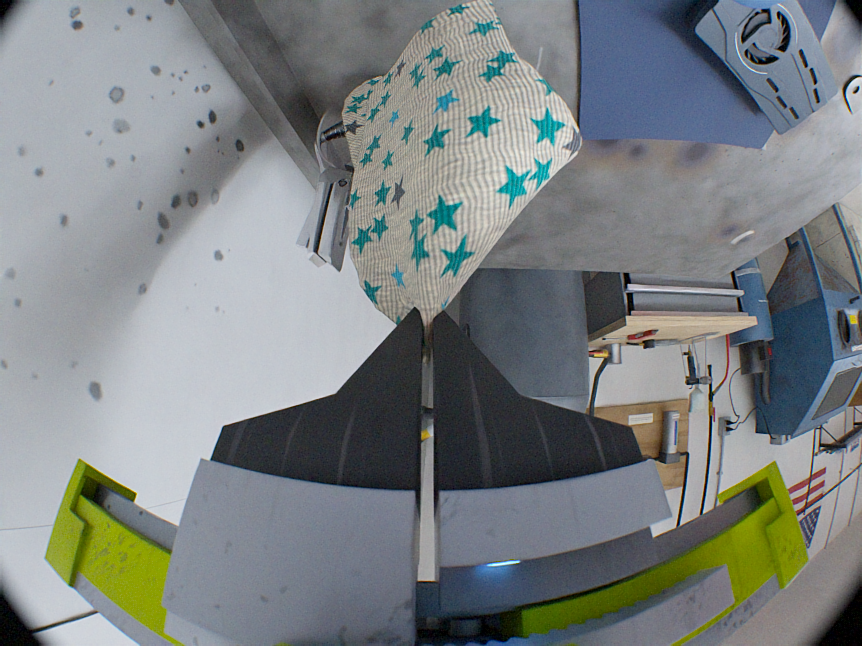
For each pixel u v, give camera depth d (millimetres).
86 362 89
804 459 795
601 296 1183
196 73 136
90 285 93
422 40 93
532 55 149
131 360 122
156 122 118
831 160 89
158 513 115
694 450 1107
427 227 80
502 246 439
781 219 215
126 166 106
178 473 144
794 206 181
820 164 105
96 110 71
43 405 56
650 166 226
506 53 73
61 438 63
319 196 163
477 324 967
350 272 489
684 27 85
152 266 139
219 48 128
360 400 54
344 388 57
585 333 924
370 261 111
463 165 76
